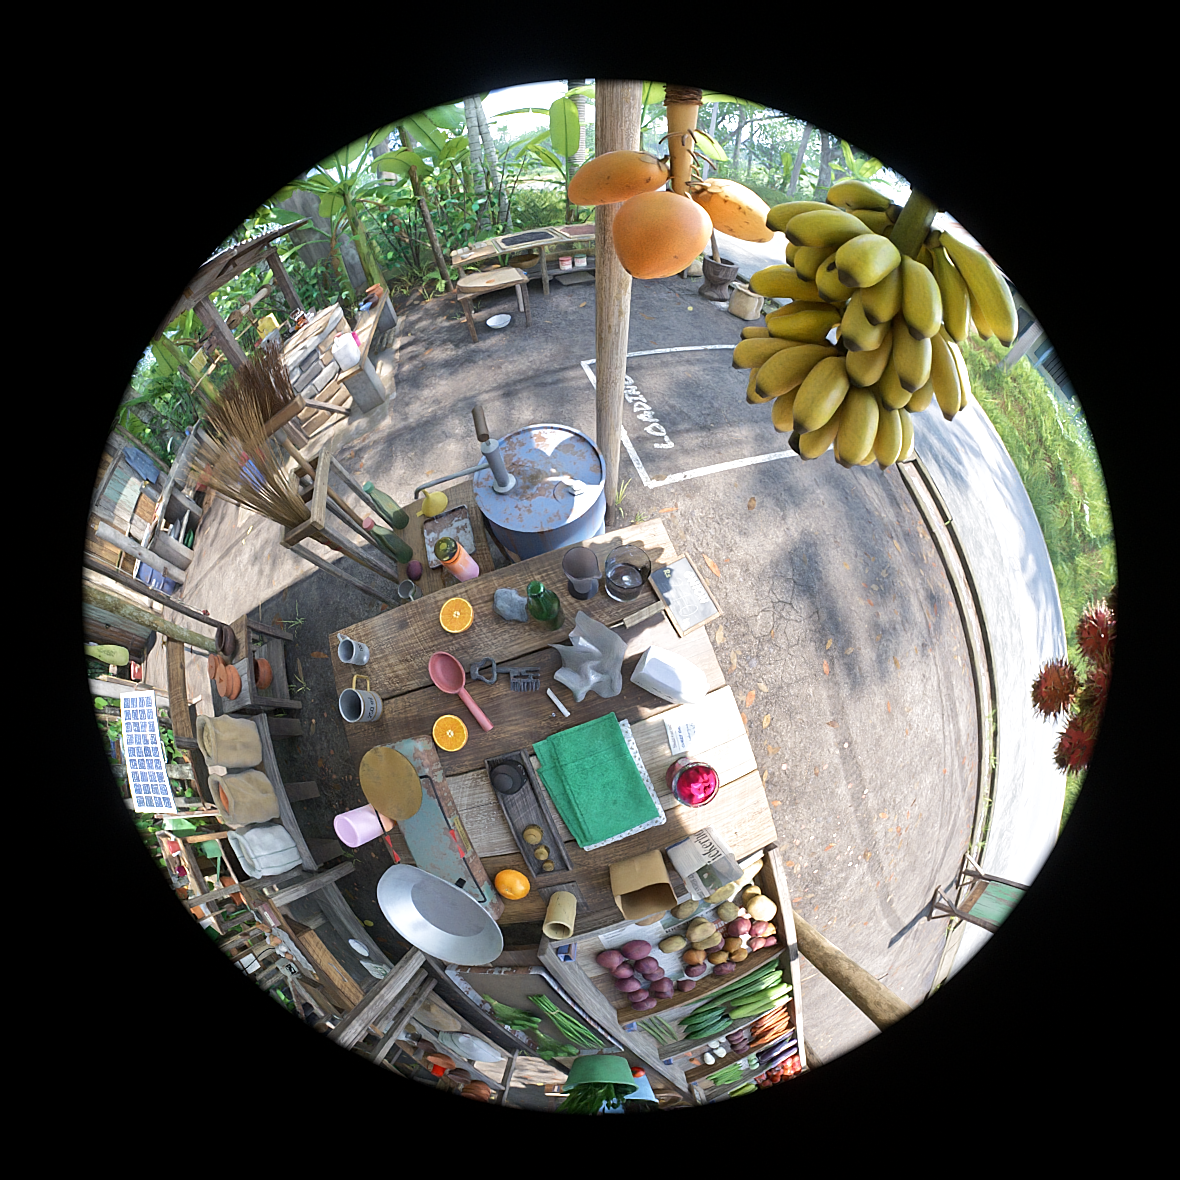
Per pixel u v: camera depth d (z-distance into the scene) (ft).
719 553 5.330
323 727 4.486
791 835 4.079
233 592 5.149
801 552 5.356
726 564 5.281
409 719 2.100
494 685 2.178
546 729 2.106
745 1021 1.066
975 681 4.501
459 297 5.493
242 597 5.115
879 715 4.559
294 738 4.375
